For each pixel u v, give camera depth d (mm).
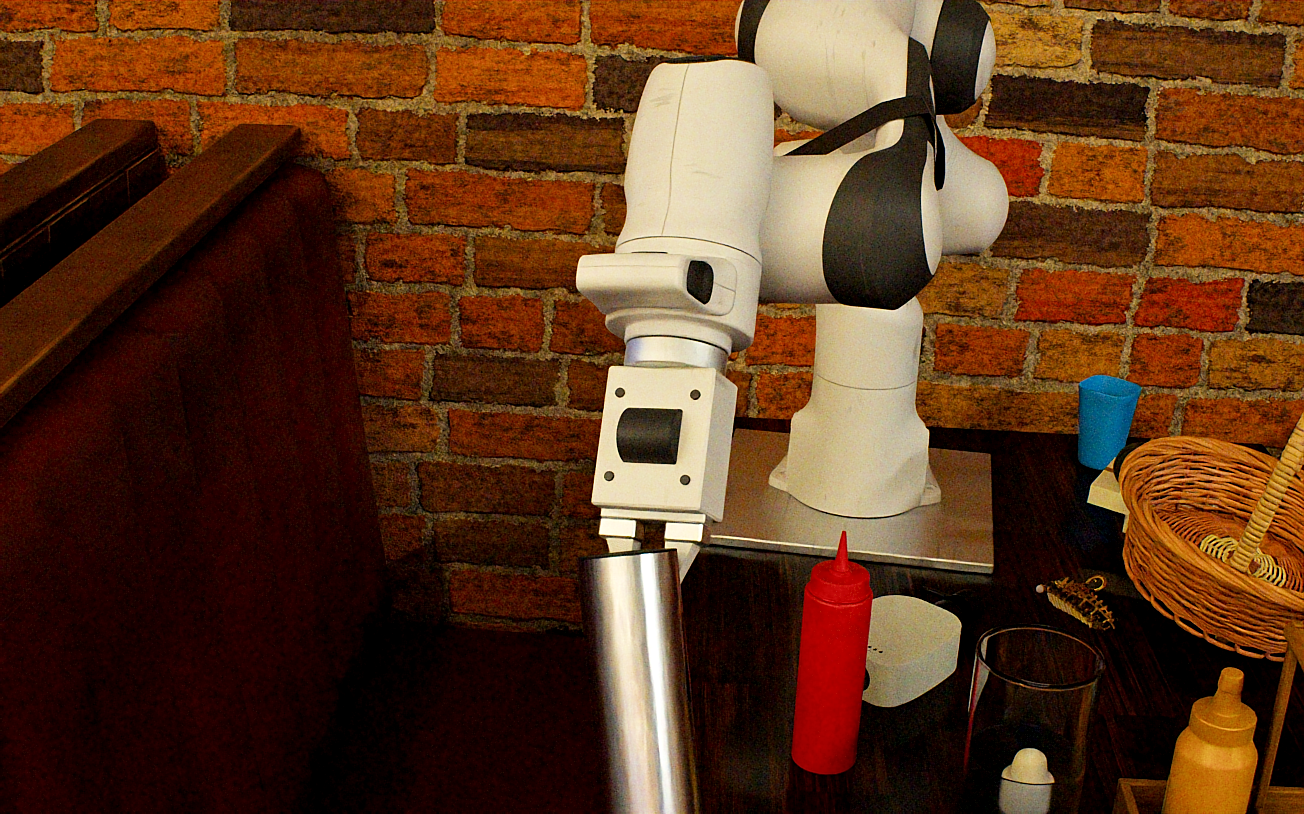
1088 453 1955
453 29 1917
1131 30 1889
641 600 909
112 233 1506
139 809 1265
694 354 969
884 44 1170
